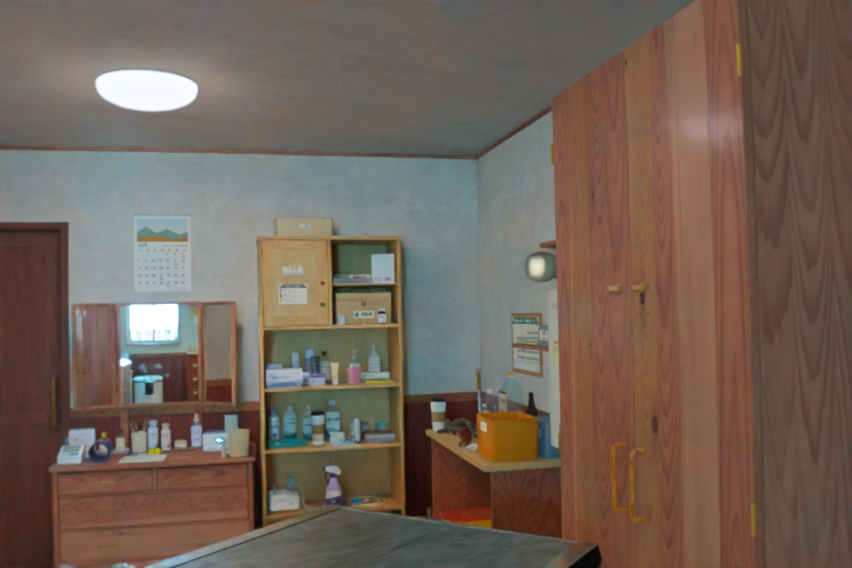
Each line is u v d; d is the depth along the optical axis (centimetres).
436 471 400.3
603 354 198.9
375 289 446.4
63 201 411.8
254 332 432.7
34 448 414.0
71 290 411.3
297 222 409.2
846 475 144.5
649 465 176.6
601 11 240.1
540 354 368.9
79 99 324.2
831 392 144.2
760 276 141.4
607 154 195.2
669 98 166.3
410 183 455.8
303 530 196.6
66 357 408.5
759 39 143.1
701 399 156.2
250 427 429.7
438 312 457.2
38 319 416.7
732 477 146.2
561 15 243.1
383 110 356.0
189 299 425.2
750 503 140.8
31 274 416.6
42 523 413.6
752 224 141.5
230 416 426.7
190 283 424.6
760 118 142.5
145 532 375.1
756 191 141.8
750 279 141.0
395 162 454.2
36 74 288.5
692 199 158.5
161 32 249.9
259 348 404.7
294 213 439.8
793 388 142.3
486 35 260.3
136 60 276.7
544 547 178.5
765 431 140.6
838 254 145.5
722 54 147.4
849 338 145.5
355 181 448.4
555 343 287.5
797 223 143.6
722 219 148.6
